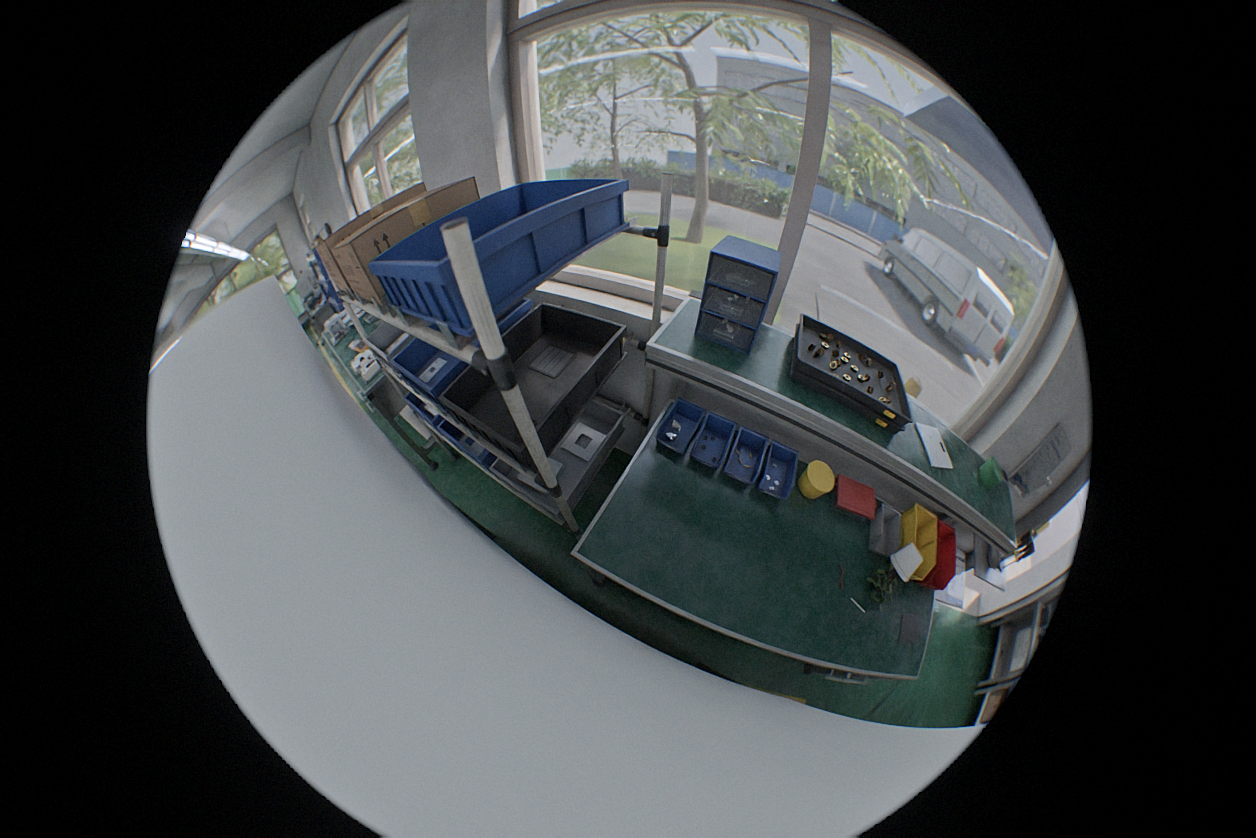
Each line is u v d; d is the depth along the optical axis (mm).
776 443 835
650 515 780
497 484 1667
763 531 736
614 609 1251
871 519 675
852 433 434
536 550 1432
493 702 52
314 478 78
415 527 182
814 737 101
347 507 93
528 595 295
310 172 955
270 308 129
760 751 74
